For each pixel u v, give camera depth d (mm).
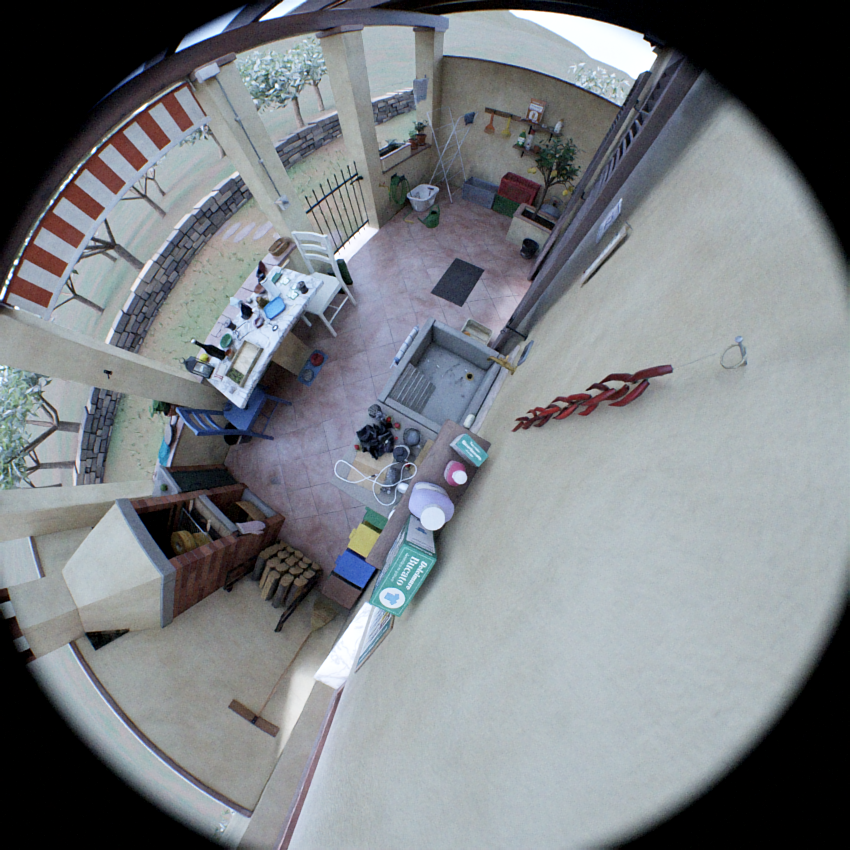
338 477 1198
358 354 2137
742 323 66
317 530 1993
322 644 1326
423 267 2228
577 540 189
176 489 1181
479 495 569
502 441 630
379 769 113
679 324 145
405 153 1542
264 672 816
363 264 2241
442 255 2245
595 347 334
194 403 1400
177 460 1406
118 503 645
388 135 2669
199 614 870
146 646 398
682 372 134
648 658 58
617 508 161
